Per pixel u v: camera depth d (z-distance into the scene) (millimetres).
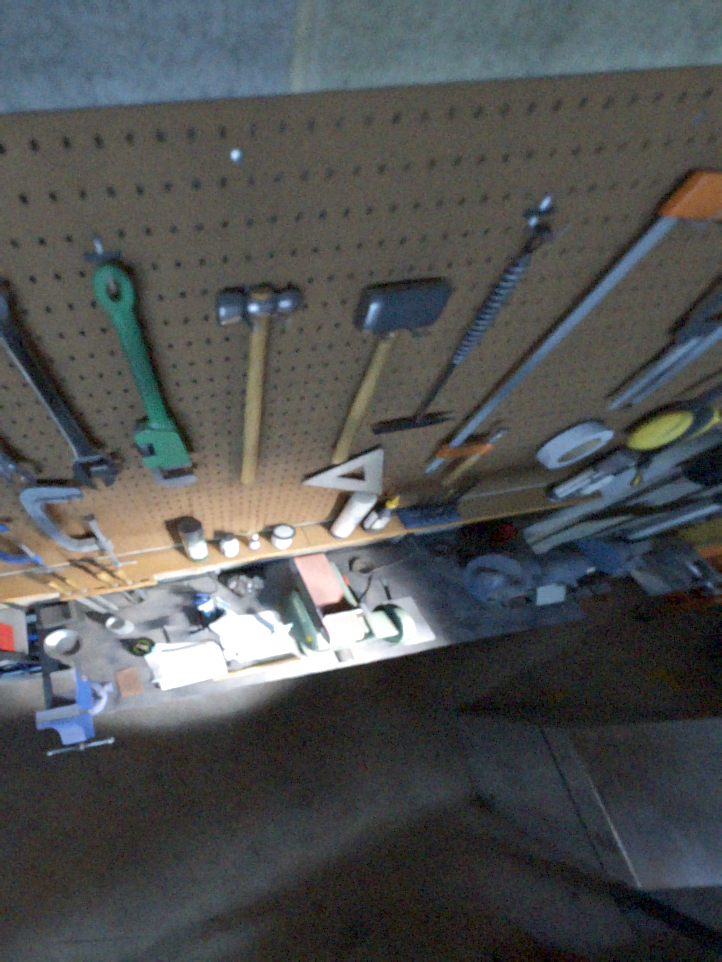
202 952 1481
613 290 423
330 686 1941
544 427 695
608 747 1205
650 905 1498
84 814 1692
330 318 388
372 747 1810
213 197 273
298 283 347
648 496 1364
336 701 1907
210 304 350
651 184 325
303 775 1758
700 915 1525
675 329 505
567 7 229
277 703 1904
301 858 1615
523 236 345
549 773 1316
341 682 1950
